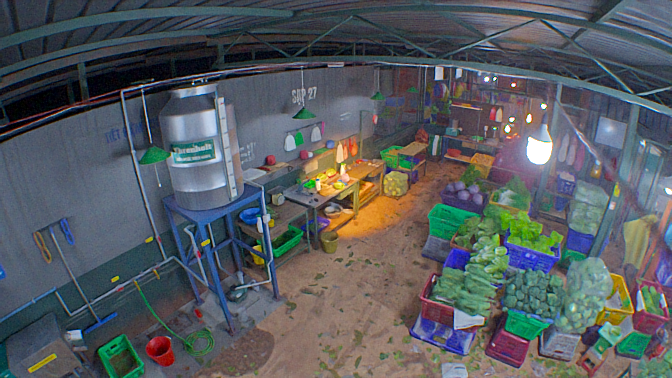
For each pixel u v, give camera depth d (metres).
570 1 1.009
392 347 2.958
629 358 2.078
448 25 2.927
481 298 2.415
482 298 2.416
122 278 2.719
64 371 1.763
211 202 2.625
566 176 4.866
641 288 2.362
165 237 3.100
